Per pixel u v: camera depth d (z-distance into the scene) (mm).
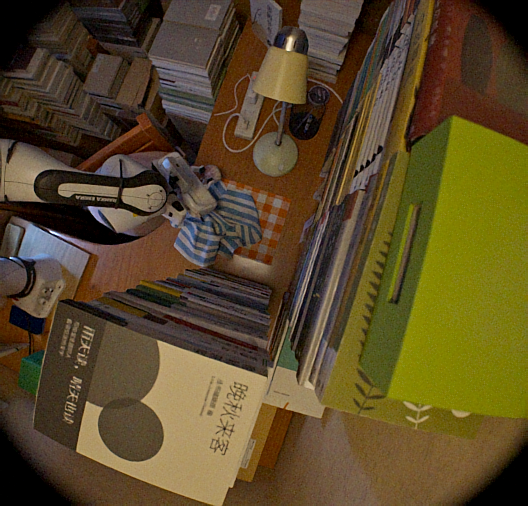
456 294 158
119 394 247
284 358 622
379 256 215
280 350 641
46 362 247
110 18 1042
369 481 372
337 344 219
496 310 157
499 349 156
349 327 213
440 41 209
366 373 191
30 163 423
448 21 206
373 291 214
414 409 211
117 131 1688
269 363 291
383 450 371
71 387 247
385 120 316
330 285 312
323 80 950
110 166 593
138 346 248
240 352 296
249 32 957
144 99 1260
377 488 346
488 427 222
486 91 201
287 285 925
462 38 202
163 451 245
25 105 1229
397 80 313
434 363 156
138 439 245
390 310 183
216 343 300
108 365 248
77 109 1303
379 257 215
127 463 244
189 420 246
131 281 926
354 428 481
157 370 248
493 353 156
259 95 914
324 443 587
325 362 238
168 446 245
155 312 329
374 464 378
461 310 157
